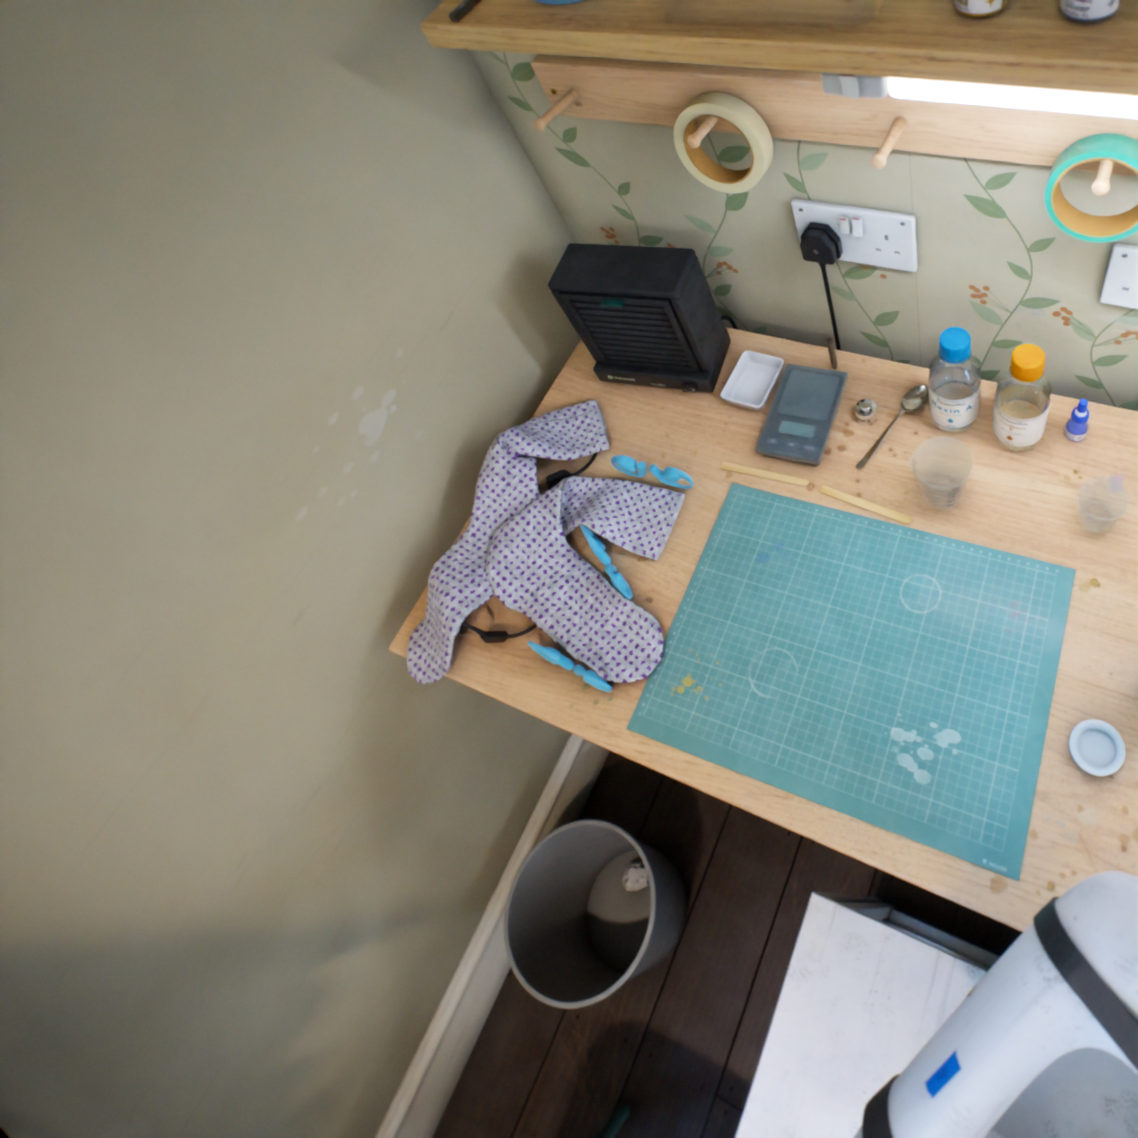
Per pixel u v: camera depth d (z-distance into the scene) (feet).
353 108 2.498
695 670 2.674
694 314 3.016
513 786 4.258
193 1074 2.733
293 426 2.554
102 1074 2.408
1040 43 1.412
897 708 2.485
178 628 2.344
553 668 2.776
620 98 2.709
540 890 4.189
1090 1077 2.010
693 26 1.664
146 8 1.921
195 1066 2.734
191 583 2.351
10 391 1.841
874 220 2.791
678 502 3.018
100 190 1.918
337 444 2.729
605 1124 3.836
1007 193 2.496
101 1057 2.396
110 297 1.989
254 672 2.619
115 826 2.297
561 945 4.231
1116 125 2.089
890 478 2.951
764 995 4.250
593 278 2.955
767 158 2.567
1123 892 1.366
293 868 2.958
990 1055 1.303
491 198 3.149
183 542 2.302
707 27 1.652
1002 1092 1.298
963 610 2.620
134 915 2.410
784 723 2.523
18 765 2.025
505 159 3.172
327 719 2.955
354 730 3.094
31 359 1.865
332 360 2.636
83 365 1.967
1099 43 1.382
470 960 4.177
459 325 3.144
